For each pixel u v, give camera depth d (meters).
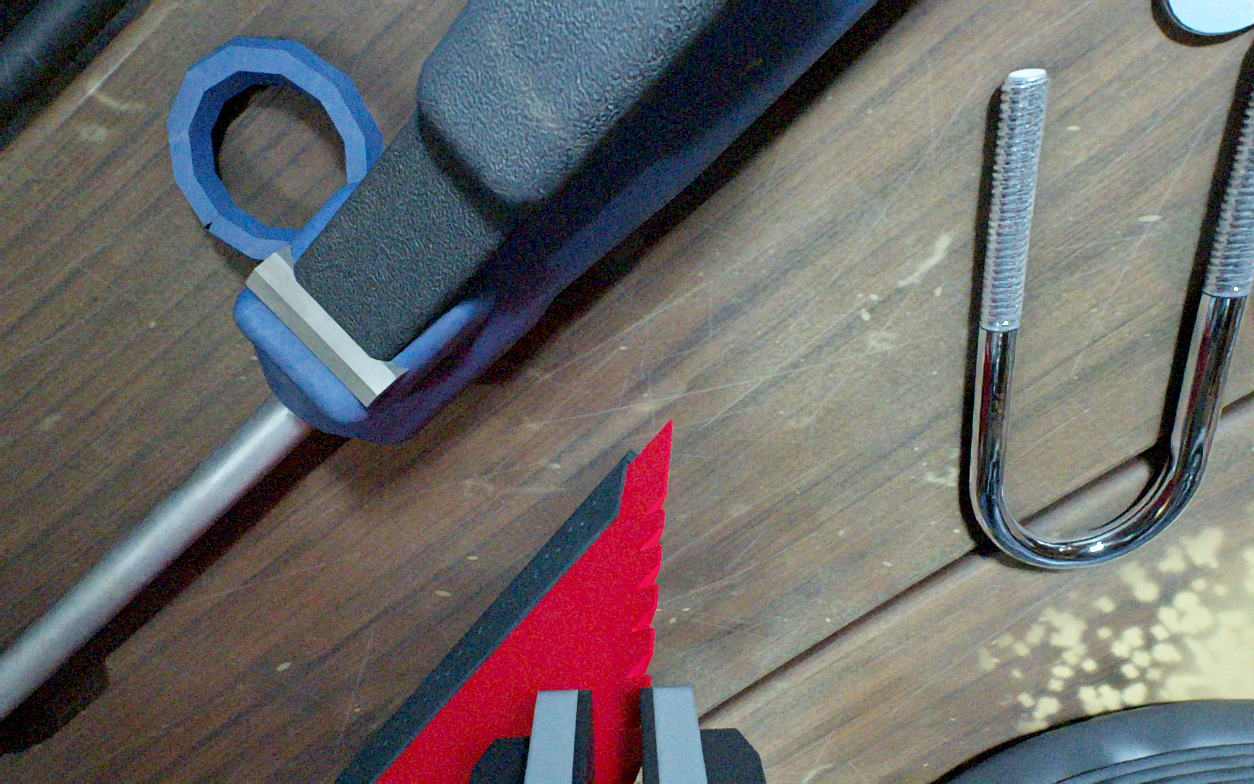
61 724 0.192
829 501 0.181
